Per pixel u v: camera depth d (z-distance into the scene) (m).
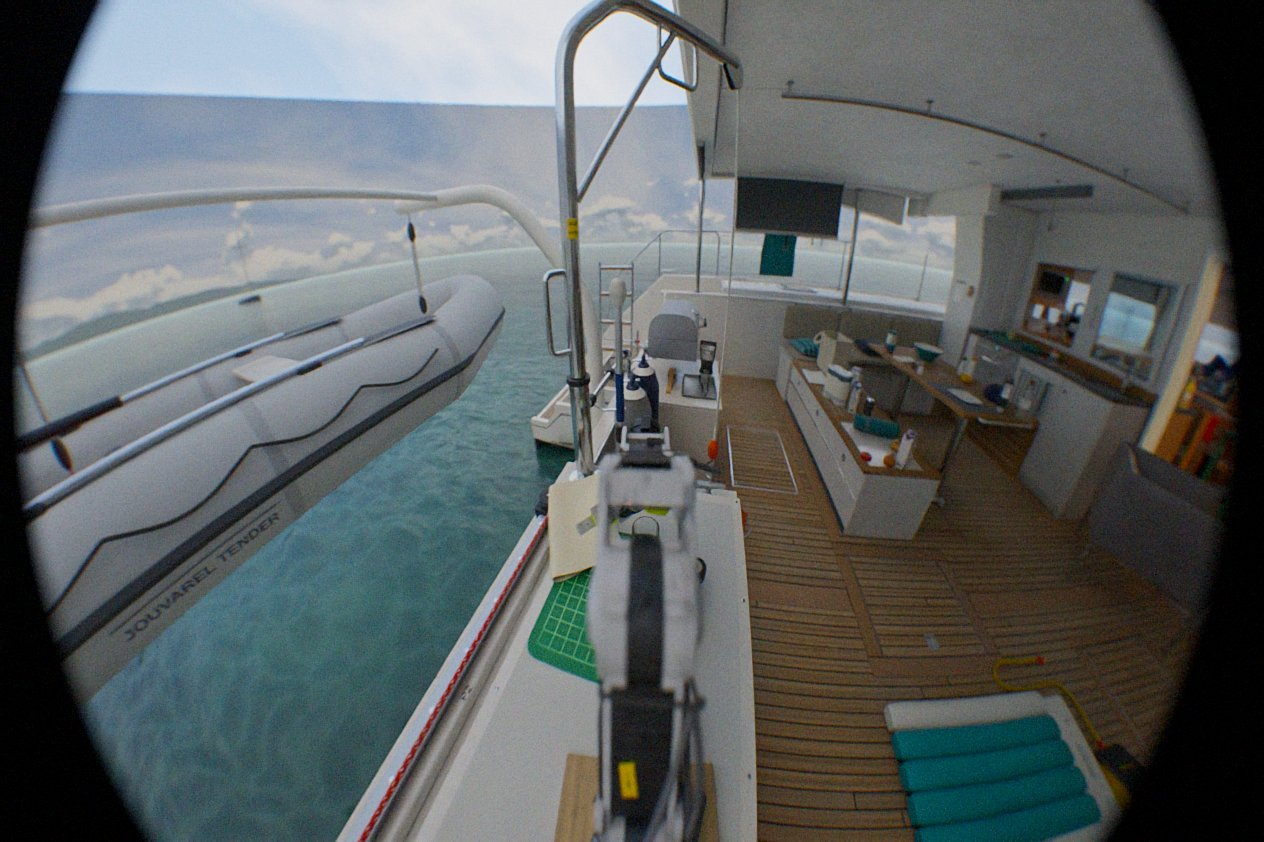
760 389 3.403
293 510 0.695
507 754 0.327
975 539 1.361
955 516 1.548
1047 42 0.390
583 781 0.301
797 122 1.543
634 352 4.574
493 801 0.276
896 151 1.623
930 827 0.451
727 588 0.564
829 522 1.693
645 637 0.158
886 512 1.465
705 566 0.556
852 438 1.696
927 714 0.706
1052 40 0.374
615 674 0.159
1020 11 0.367
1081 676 0.564
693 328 1.710
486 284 2.083
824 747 0.775
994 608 0.990
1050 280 1.895
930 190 2.286
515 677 0.422
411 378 1.128
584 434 0.843
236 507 0.515
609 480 0.194
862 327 3.073
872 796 0.609
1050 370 1.452
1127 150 0.501
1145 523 0.566
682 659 0.155
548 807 0.279
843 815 0.592
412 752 0.286
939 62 0.702
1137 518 0.607
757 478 2.104
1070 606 0.815
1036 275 1.866
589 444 0.865
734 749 0.333
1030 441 1.193
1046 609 0.868
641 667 0.158
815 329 3.247
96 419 0.459
